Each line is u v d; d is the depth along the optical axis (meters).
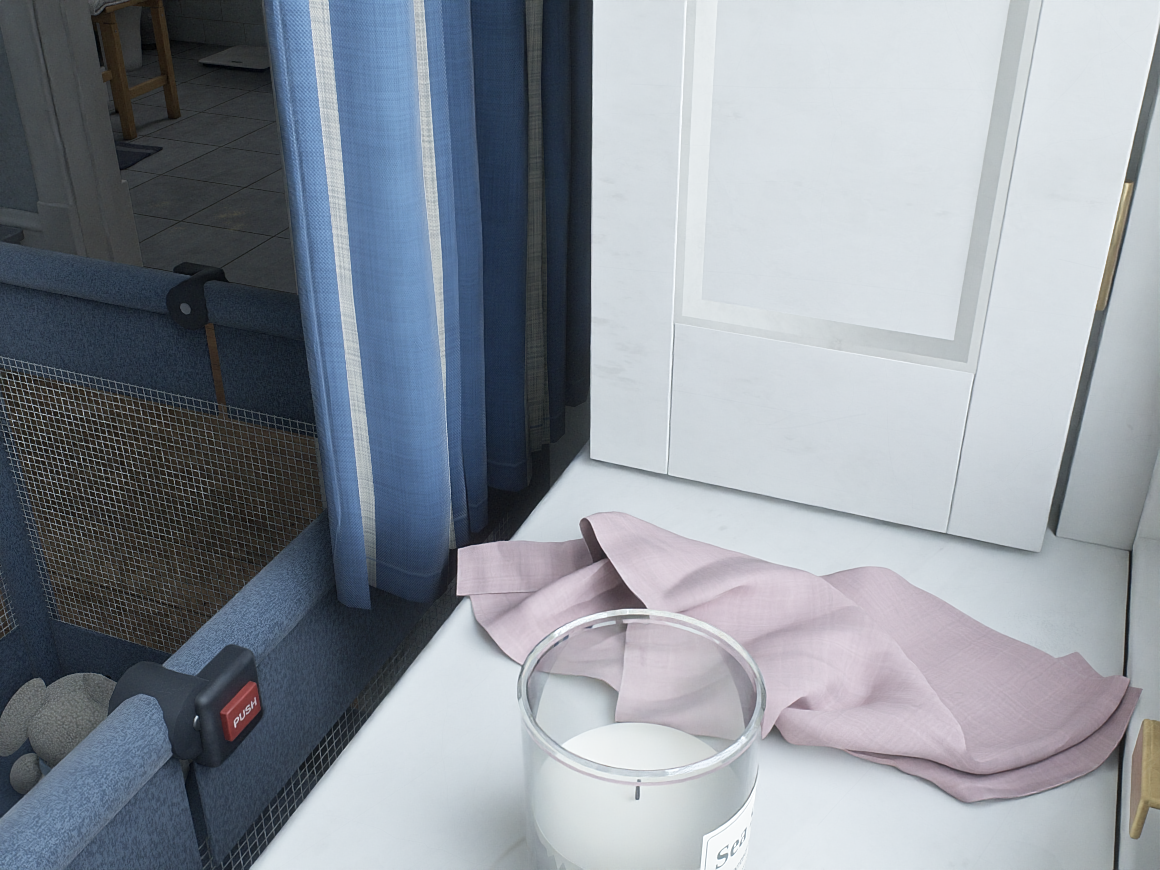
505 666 0.551
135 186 3.711
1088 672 0.542
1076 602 0.591
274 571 0.817
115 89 4.027
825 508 0.660
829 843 0.466
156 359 1.305
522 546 0.613
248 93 4.590
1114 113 0.509
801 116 0.564
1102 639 0.568
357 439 0.753
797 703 0.508
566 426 1.374
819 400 0.620
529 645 0.558
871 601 0.571
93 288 1.256
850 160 0.565
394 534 0.778
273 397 1.269
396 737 0.513
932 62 0.532
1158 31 0.543
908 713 0.489
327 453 0.727
